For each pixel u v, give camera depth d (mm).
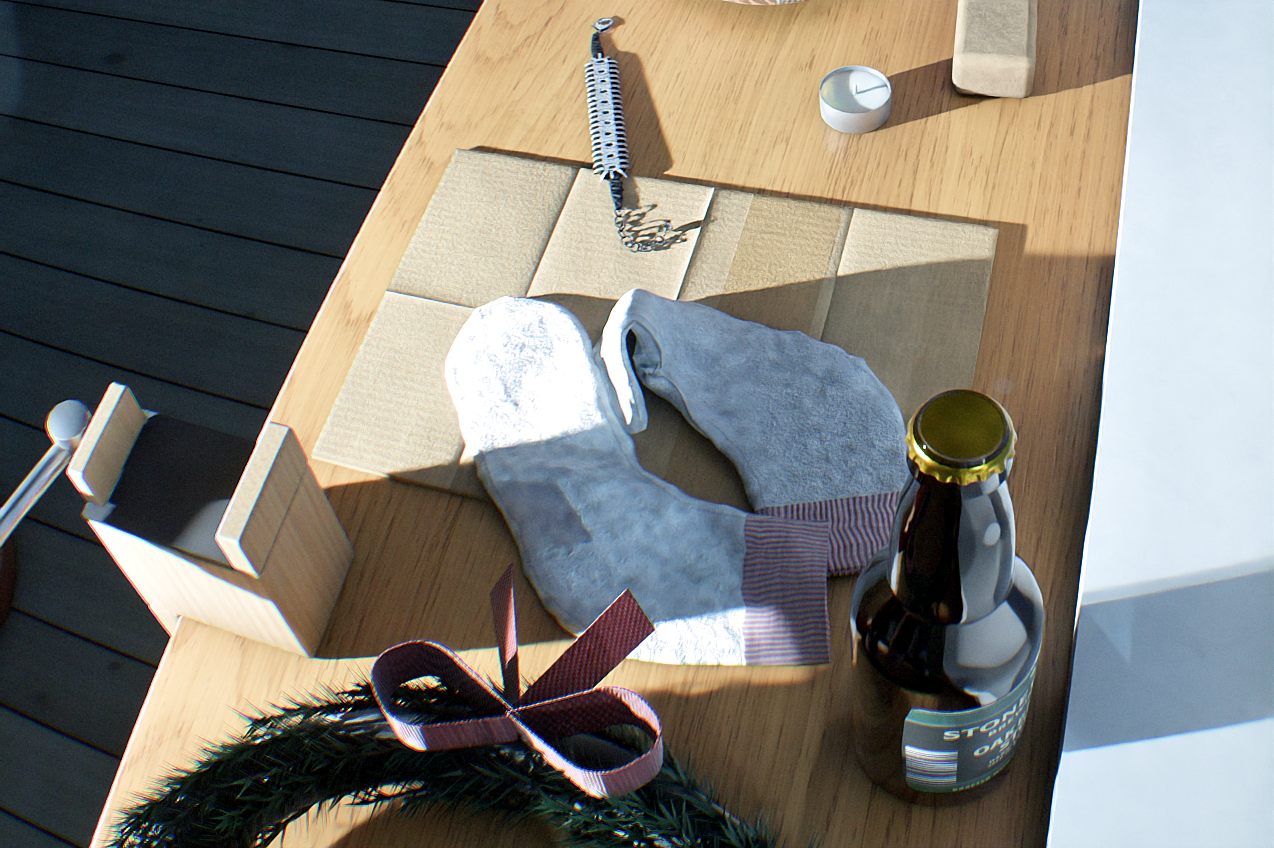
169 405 1586
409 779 513
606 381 697
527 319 720
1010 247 788
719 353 711
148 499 546
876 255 775
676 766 535
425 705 523
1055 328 750
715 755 571
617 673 595
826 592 619
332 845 517
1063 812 510
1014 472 686
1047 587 641
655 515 638
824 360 715
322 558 588
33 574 1385
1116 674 555
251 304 1711
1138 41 839
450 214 778
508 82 860
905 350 731
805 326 739
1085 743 533
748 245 775
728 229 783
